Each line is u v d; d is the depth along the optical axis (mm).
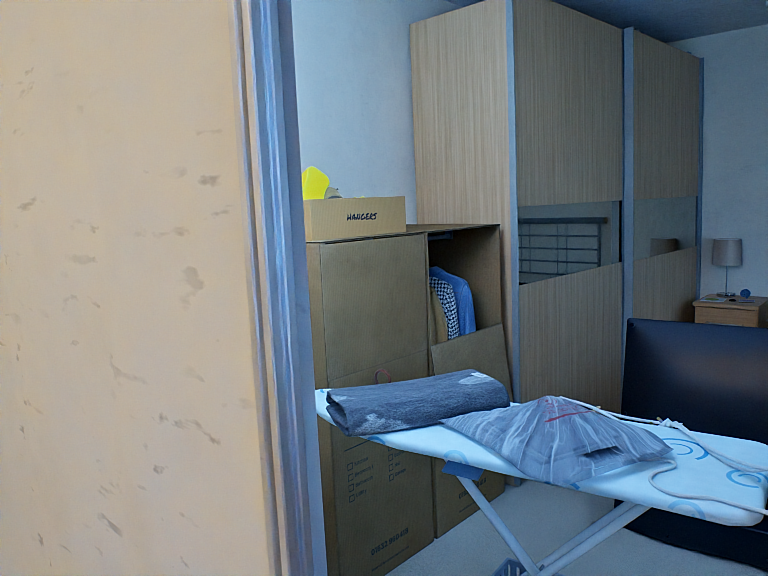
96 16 471
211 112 392
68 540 651
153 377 488
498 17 2592
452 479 2480
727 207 4111
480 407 1486
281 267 345
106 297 522
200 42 391
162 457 497
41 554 744
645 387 2385
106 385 551
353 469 2048
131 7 442
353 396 1498
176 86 418
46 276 596
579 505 2640
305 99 2521
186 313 449
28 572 790
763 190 3953
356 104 2737
